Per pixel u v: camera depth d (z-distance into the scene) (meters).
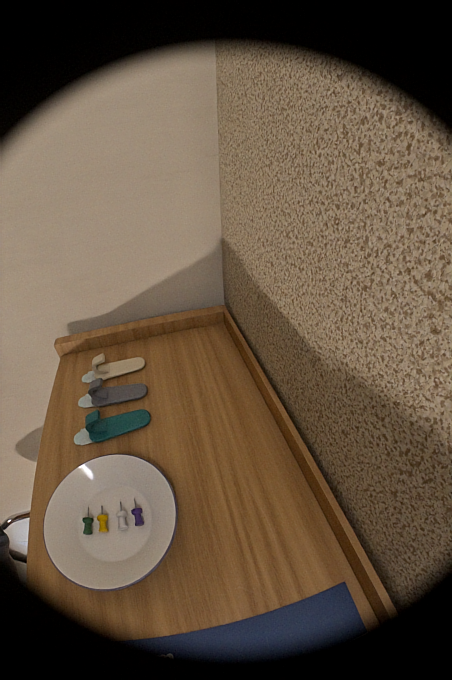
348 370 0.154
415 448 0.109
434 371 0.094
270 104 0.153
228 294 0.392
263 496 0.204
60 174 0.246
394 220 0.096
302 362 0.211
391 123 0.078
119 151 0.254
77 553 0.152
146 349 0.357
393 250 0.101
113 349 0.359
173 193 0.305
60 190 0.257
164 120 0.246
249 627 0.127
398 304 0.106
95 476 0.200
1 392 0.391
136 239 0.326
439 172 0.068
